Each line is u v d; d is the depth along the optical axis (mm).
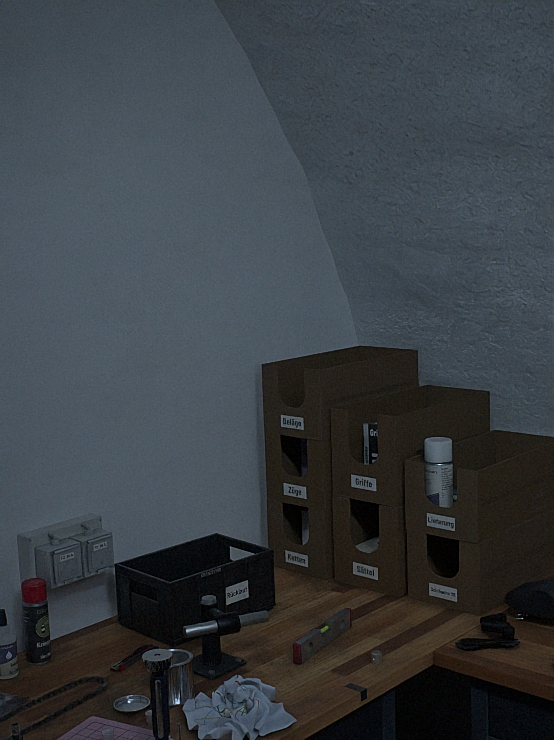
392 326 3030
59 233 2350
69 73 2338
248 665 2210
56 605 2412
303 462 2841
